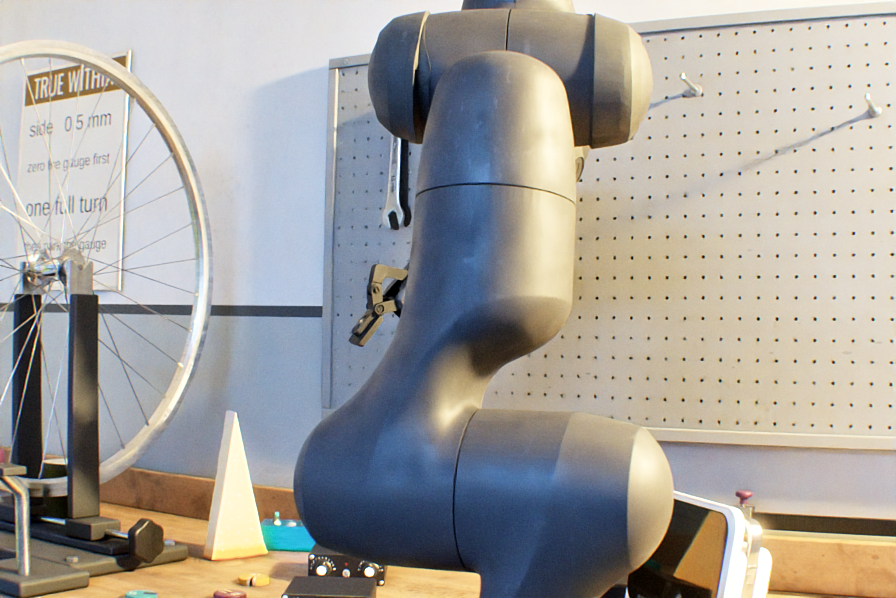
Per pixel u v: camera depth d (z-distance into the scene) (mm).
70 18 2201
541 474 721
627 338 1556
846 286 1401
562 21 882
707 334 1497
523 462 728
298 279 1869
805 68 1436
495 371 821
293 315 1871
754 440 1453
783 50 1452
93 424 1567
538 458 727
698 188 1510
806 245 1431
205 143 1988
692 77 1518
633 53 869
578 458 722
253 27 1943
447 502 736
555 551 716
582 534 713
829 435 1402
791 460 1445
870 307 1384
